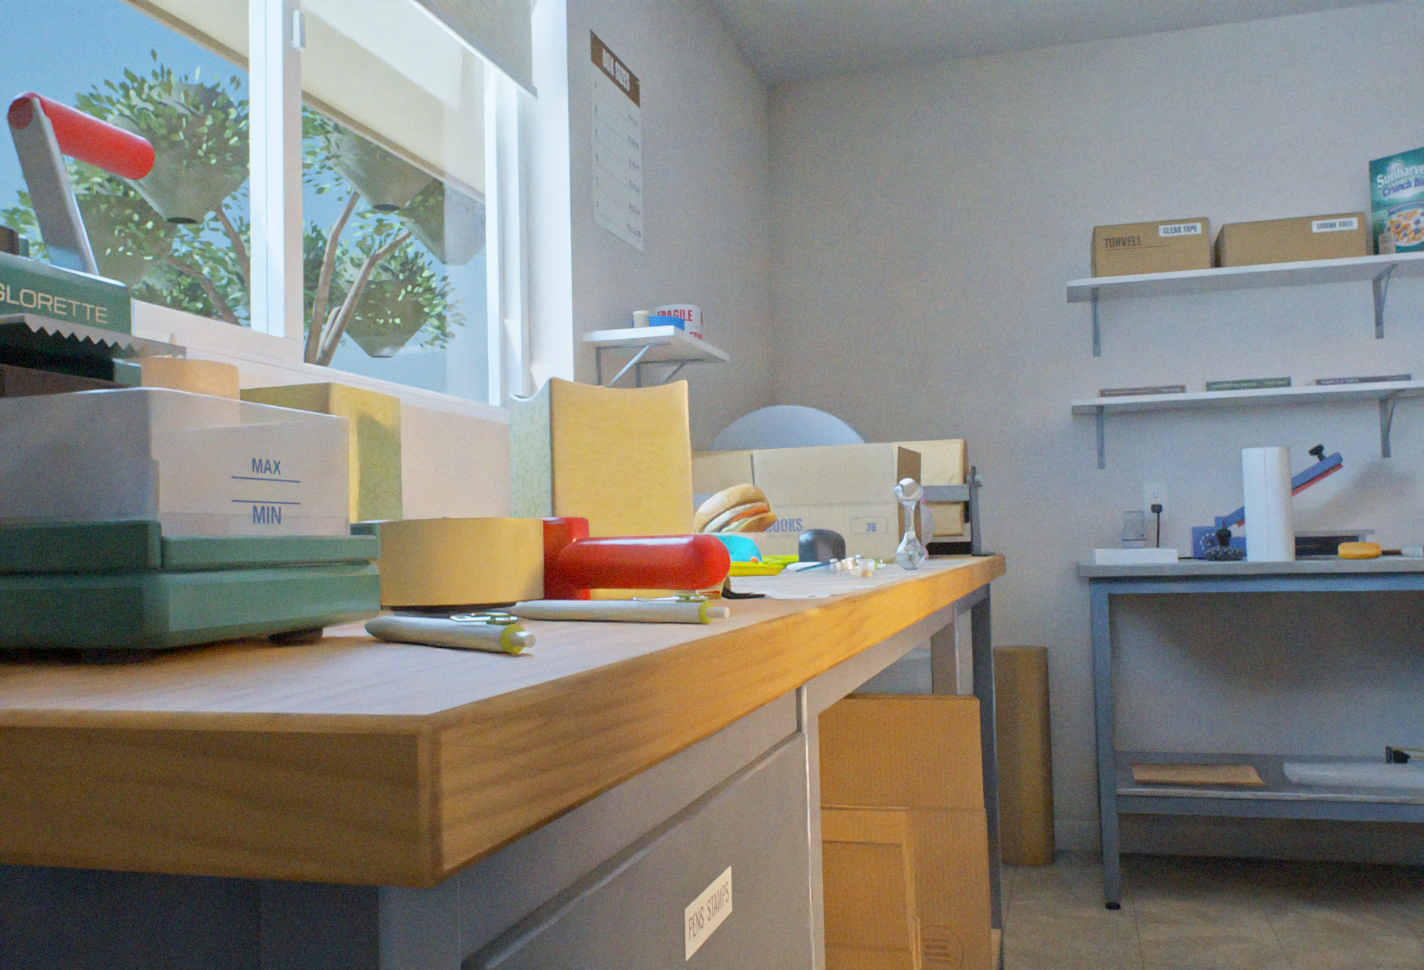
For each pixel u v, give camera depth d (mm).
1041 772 3551
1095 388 3741
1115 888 3094
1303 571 2979
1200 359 3662
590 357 2481
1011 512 3794
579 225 2452
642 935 491
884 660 1177
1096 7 3544
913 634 1390
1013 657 3566
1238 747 3586
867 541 2089
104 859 308
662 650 452
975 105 3879
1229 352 3640
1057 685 3734
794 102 4044
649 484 847
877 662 1136
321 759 292
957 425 3851
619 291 2657
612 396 839
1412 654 3472
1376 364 3530
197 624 451
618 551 738
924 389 3885
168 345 567
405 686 351
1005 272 3831
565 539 763
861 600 853
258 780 297
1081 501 3738
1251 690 3583
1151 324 3704
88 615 440
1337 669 3523
